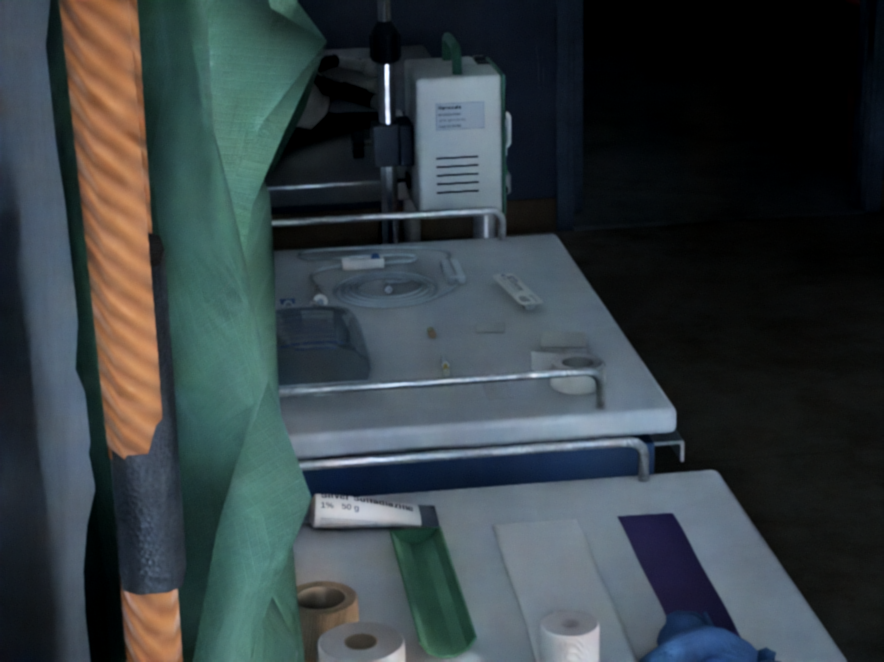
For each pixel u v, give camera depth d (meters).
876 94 5.858
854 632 3.480
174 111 0.455
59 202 0.919
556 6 5.642
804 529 3.883
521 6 5.630
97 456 0.533
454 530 1.710
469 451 1.765
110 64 0.217
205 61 0.464
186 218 0.447
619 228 5.874
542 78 5.709
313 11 5.552
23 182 0.725
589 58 8.239
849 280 5.361
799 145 6.776
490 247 2.500
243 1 0.519
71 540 0.851
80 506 0.926
